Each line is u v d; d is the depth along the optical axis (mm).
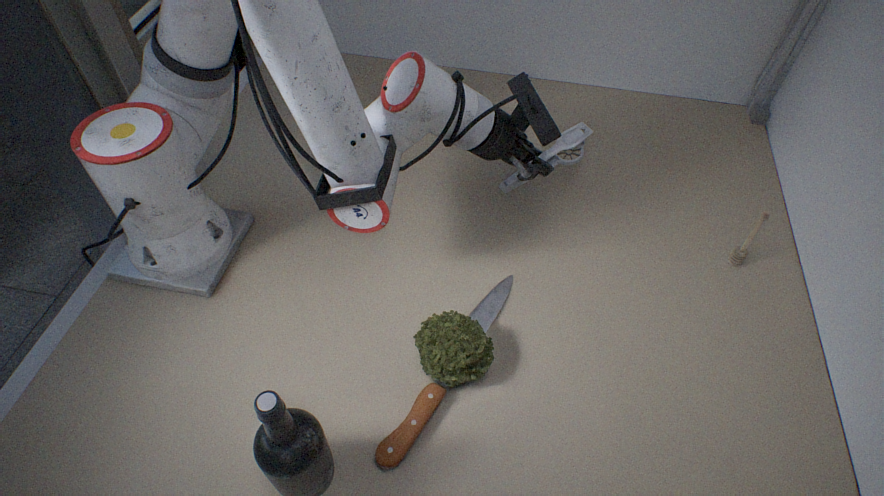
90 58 1214
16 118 1346
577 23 1062
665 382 738
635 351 766
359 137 634
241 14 491
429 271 846
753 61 1050
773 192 967
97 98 1255
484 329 777
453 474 658
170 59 707
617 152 1025
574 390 728
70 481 646
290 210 920
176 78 726
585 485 653
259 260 853
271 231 890
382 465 647
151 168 679
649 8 1014
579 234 898
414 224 905
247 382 727
